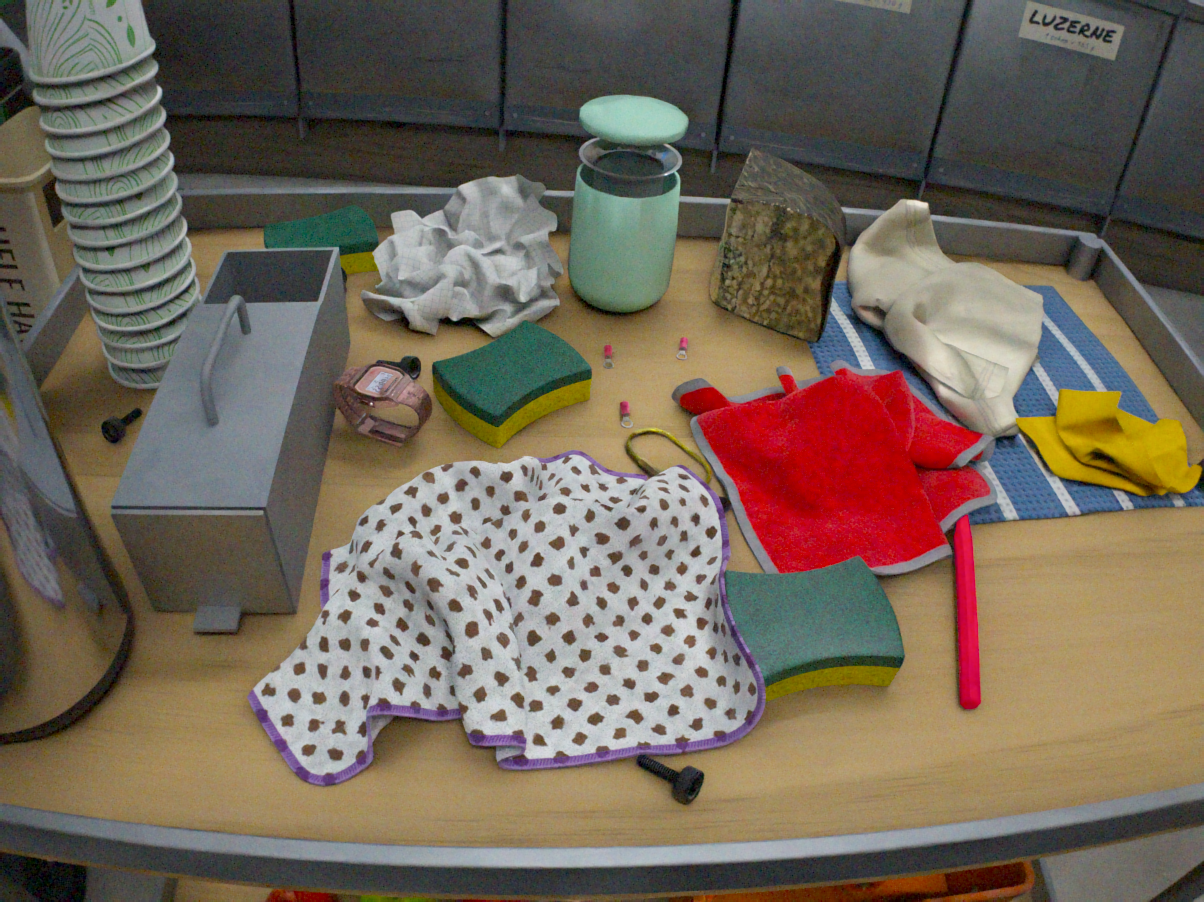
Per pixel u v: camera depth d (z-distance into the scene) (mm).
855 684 460
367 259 703
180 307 570
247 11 1988
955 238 799
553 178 2297
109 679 406
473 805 396
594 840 388
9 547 323
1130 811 369
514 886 357
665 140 588
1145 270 2286
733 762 422
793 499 545
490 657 421
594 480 543
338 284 589
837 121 2082
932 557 517
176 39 2038
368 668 421
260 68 2091
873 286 693
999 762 427
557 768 414
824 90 2033
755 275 676
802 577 476
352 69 2086
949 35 1903
